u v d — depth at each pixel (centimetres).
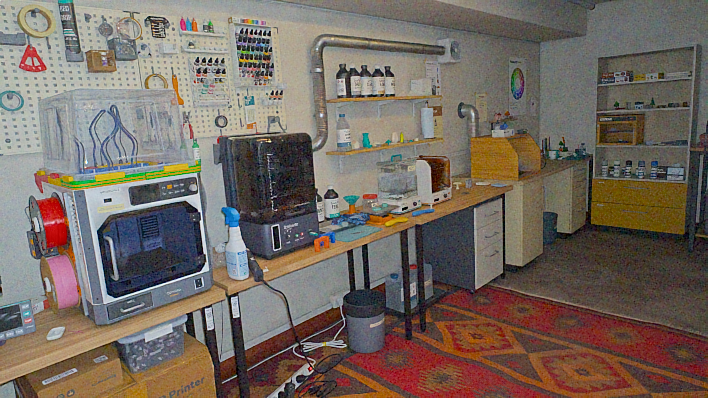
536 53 492.4
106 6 184.1
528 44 476.0
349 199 270.0
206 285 163.3
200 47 211.7
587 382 212.9
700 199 418.4
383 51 309.6
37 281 173.8
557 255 390.2
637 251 386.9
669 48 388.1
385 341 263.0
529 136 371.8
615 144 431.3
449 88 372.6
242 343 178.5
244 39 222.6
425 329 271.2
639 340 245.7
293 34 253.3
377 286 321.5
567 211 426.3
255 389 224.6
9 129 162.3
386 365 238.1
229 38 222.6
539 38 462.2
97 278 137.3
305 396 216.5
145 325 145.1
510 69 449.4
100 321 139.8
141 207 144.7
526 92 481.2
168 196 150.9
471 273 316.4
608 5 444.4
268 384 228.1
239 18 220.8
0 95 157.8
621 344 243.0
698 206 420.3
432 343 257.2
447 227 324.2
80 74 177.2
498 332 264.7
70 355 130.1
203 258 161.2
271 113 243.9
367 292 268.1
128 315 144.2
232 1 224.7
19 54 162.8
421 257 262.9
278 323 260.7
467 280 319.7
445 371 229.2
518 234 347.9
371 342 250.3
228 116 225.3
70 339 134.1
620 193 432.1
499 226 332.9
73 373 135.2
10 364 121.8
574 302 298.2
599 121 439.0
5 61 160.1
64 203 138.7
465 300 311.2
